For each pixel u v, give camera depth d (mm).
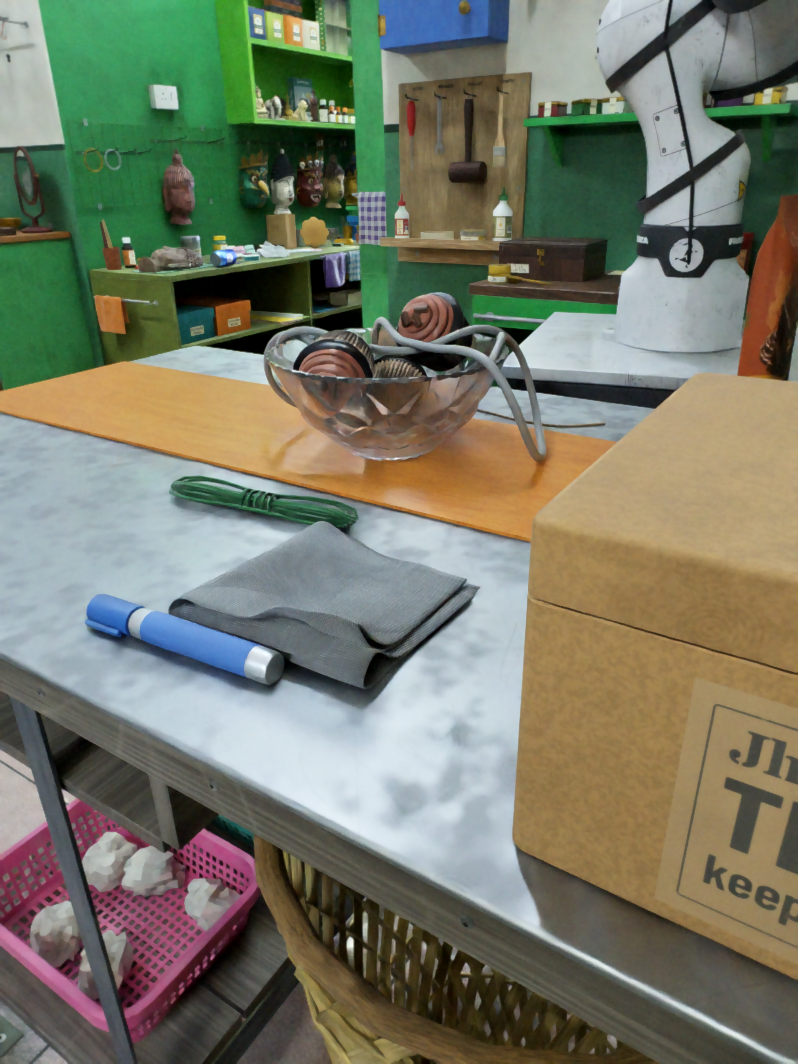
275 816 296
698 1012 214
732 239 858
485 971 1074
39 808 1368
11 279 2938
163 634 374
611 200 1919
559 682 226
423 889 261
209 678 360
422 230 2221
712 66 795
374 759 308
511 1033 955
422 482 575
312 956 496
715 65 794
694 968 225
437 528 508
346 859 280
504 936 246
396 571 440
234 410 762
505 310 1761
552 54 1868
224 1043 784
